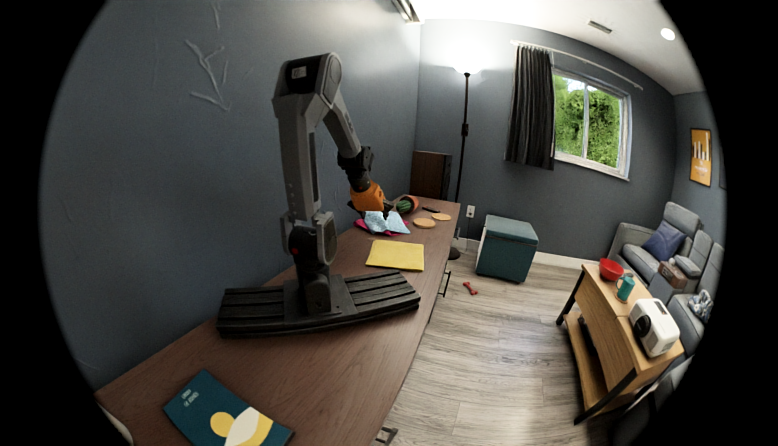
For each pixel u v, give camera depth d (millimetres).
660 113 626
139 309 213
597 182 1315
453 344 955
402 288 458
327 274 373
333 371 279
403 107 1548
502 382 674
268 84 493
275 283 484
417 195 1546
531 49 1188
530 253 1334
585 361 533
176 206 326
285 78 262
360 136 1044
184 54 238
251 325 300
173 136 288
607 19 450
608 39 659
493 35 1377
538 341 868
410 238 805
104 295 125
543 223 1658
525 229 1468
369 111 1077
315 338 344
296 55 546
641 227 983
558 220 1583
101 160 129
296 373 262
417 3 1035
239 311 324
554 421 357
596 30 675
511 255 1411
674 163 628
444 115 1806
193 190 364
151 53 159
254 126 494
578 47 1014
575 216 1493
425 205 1245
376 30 939
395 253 670
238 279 514
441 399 643
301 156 274
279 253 670
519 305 1204
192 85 292
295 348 312
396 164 1615
